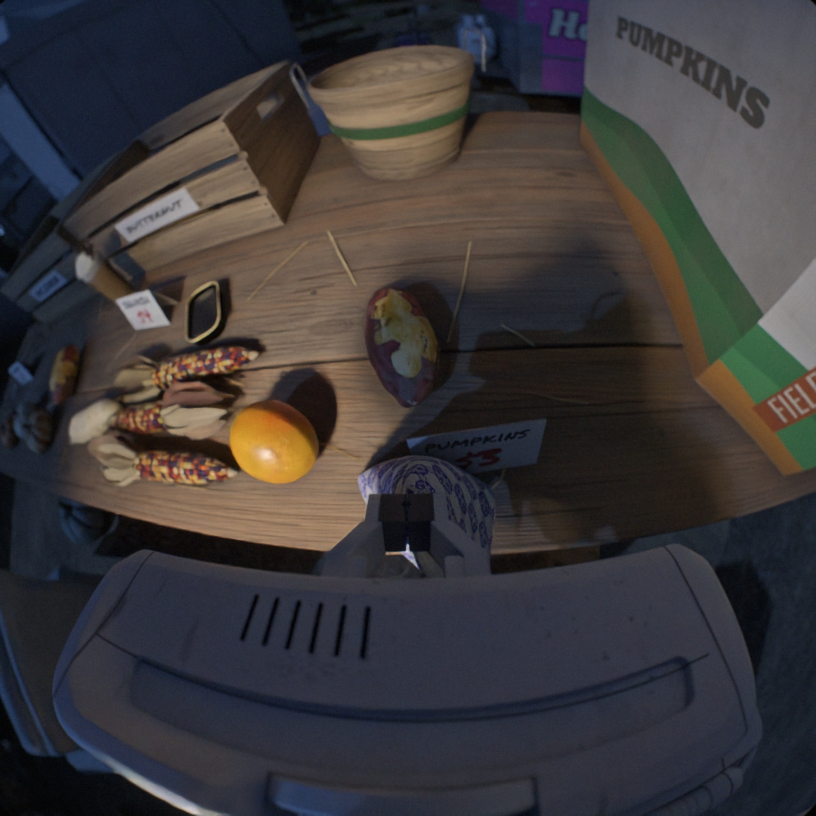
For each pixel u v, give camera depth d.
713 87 0.128
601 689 0.053
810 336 0.140
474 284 0.395
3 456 0.516
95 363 0.502
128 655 0.055
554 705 0.053
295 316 0.425
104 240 0.454
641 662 0.055
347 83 0.435
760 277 0.172
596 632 0.065
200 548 1.258
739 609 0.769
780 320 0.163
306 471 0.313
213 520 0.345
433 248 0.427
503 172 0.471
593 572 0.082
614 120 0.332
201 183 0.396
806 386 0.165
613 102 0.311
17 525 1.563
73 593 0.651
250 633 0.069
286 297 0.441
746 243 0.178
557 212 0.421
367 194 0.498
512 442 0.278
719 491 0.259
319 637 0.070
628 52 0.215
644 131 0.274
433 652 0.067
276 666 0.062
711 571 0.071
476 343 0.366
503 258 0.403
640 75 0.221
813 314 0.128
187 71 1.770
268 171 0.434
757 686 0.572
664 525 0.263
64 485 0.415
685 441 0.286
